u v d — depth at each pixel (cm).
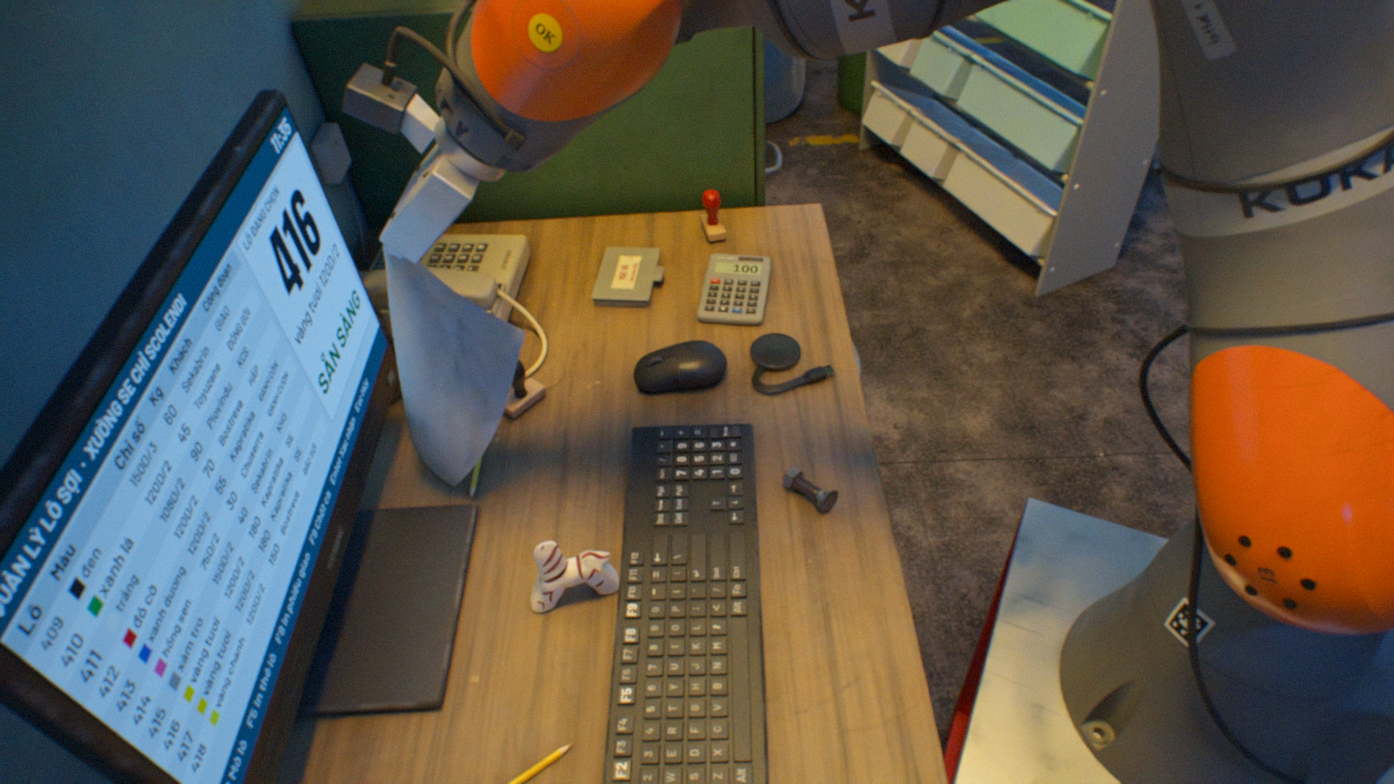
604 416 101.5
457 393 84.1
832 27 54.5
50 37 69.9
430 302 78.9
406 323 78.8
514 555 88.5
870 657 79.3
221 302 62.0
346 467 81.2
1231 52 47.2
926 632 162.3
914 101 275.4
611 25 56.0
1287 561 53.8
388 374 92.7
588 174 127.4
